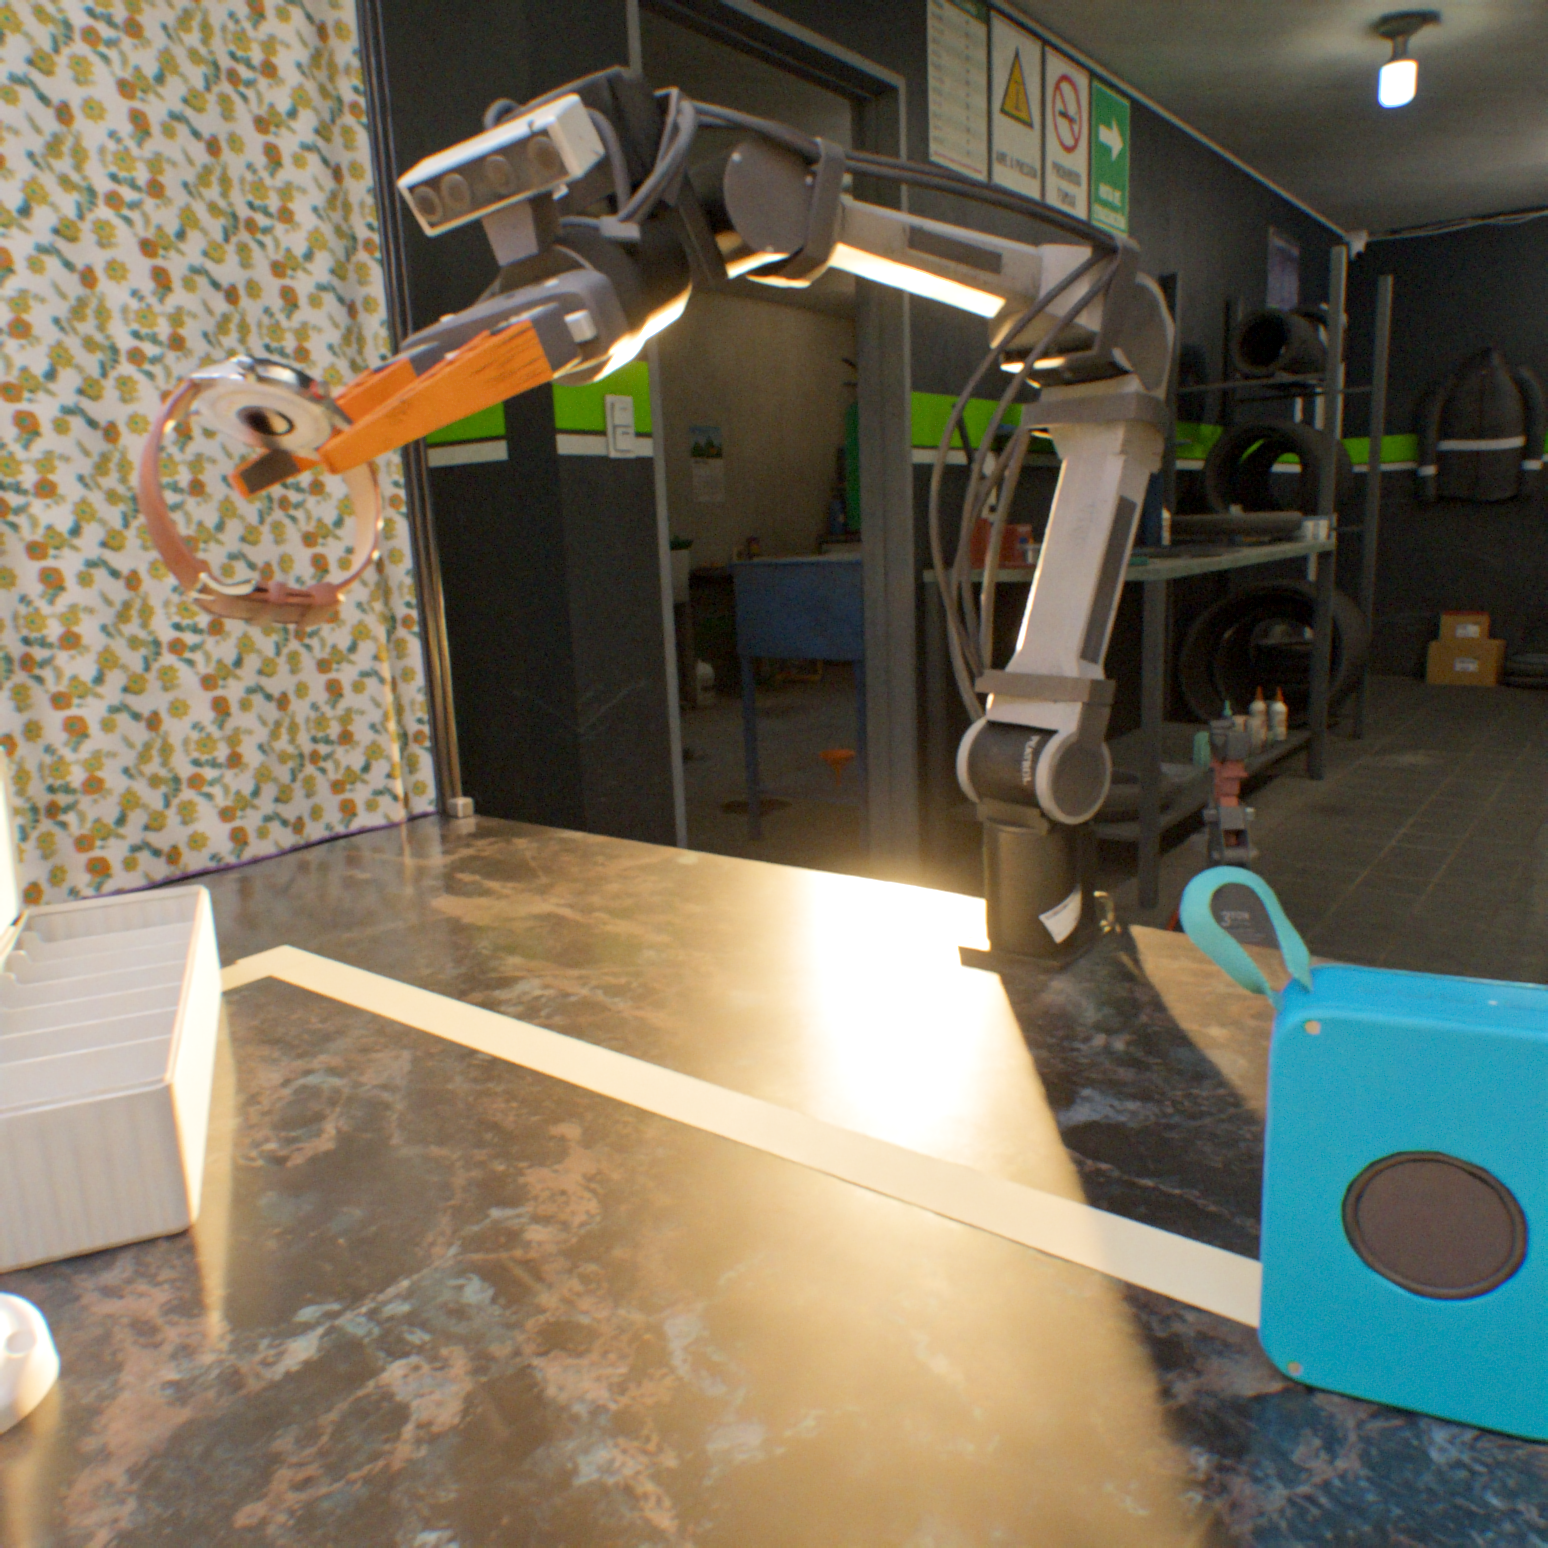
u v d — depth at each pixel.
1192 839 2.558
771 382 7.843
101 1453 0.399
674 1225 0.514
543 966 0.829
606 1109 0.620
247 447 1.104
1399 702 5.974
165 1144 0.515
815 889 0.975
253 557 1.118
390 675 1.245
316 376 1.151
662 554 2.463
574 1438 0.396
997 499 3.601
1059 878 0.793
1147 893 3.066
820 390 8.277
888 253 0.658
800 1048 0.682
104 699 1.022
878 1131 0.586
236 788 1.119
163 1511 0.373
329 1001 0.782
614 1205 0.532
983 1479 0.372
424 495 1.229
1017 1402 0.403
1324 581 4.254
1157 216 4.391
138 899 0.790
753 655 3.750
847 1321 0.448
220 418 0.415
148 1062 0.589
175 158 1.027
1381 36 3.677
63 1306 0.477
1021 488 3.720
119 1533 0.366
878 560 3.269
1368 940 2.787
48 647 0.990
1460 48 3.861
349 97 1.154
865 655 3.373
